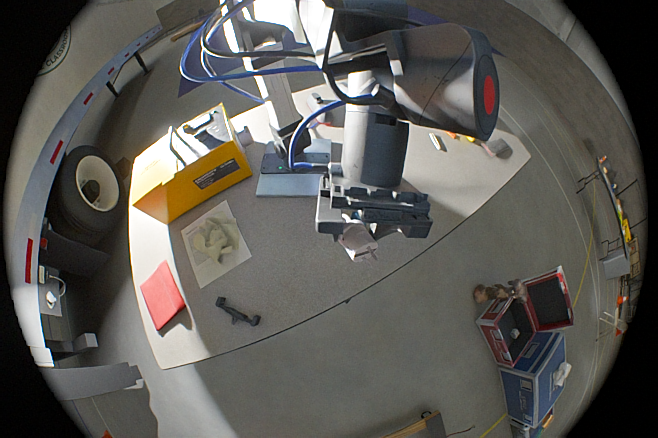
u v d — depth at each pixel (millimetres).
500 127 666
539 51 2053
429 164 565
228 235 475
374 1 72
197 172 420
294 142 142
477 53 51
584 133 1999
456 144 602
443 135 615
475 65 54
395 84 97
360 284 447
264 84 289
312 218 506
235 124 643
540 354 563
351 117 140
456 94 69
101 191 1115
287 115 356
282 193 517
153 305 408
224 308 404
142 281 438
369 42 88
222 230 443
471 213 505
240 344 394
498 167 572
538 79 2905
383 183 151
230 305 429
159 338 379
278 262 467
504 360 753
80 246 645
